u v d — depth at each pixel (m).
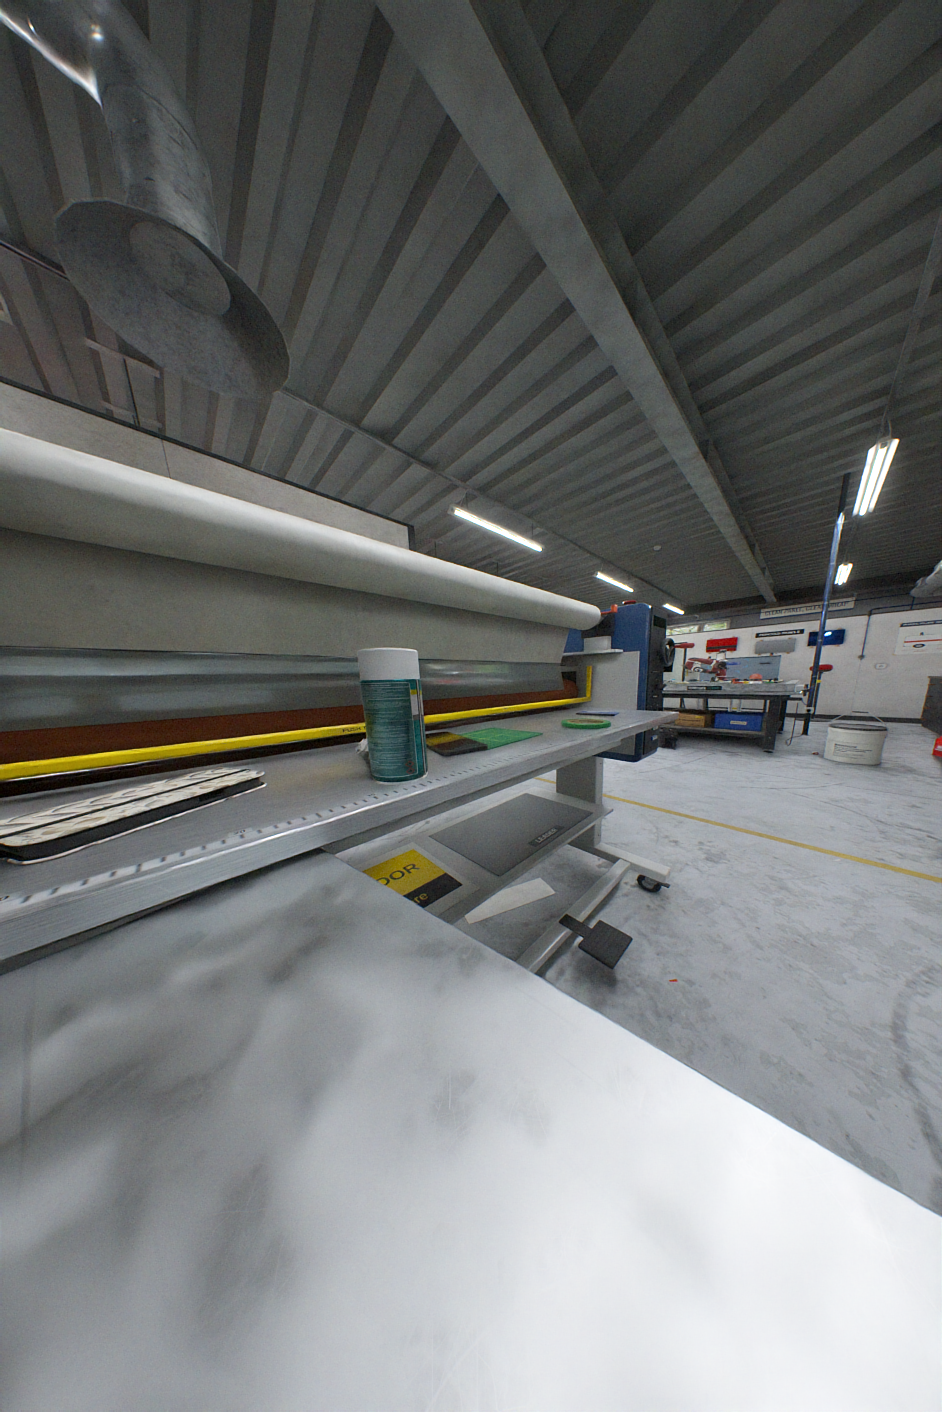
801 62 1.064
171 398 2.187
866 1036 0.670
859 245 1.511
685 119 1.138
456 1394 0.059
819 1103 0.568
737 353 2.029
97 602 0.342
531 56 1.011
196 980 0.144
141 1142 0.093
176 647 0.398
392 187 1.311
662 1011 0.730
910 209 1.402
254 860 0.215
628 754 1.023
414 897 0.700
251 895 0.201
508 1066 0.109
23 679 0.440
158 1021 0.127
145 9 0.934
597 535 4.481
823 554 5.467
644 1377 0.060
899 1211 0.078
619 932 0.817
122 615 0.358
